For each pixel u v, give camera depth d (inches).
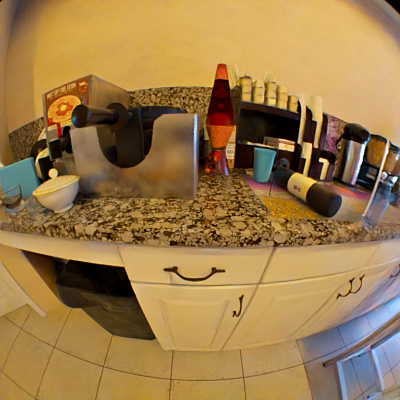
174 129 10.32
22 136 24.72
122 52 18.86
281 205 12.81
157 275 12.76
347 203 14.64
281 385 20.54
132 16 14.03
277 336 23.07
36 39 11.09
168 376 24.38
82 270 24.72
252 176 20.28
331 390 15.33
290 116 19.15
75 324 31.35
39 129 24.75
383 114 19.01
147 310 16.36
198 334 20.30
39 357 19.99
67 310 34.27
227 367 26.21
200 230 9.51
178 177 12.23
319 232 9.39
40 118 23.34
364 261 12.60
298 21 12.42
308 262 12.02
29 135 25.01
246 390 21.08
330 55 15.46
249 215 11.18
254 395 19.81
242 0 11.61
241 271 12.36
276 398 18.18
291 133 22.40
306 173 23.33
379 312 27.42
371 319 26.81
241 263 11.86
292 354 26.47
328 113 23.41
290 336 24.15
